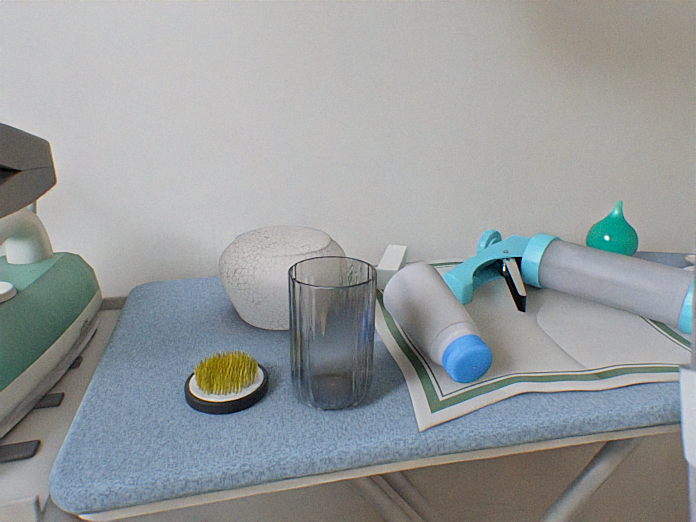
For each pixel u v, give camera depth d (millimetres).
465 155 699
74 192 607
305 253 477
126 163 609
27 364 423
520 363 444
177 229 646
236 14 584
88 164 600
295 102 628
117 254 640
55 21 551
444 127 680
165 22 572
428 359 450
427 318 428
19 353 417
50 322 461
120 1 557
